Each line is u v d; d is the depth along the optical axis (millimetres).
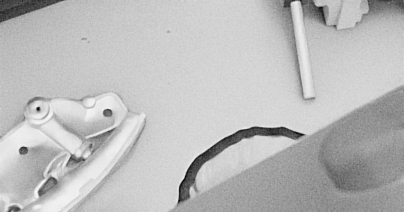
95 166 617
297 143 59
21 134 624
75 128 627
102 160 619
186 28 659
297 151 58
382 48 655
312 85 635
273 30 659
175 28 659
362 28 660
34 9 661
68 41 656
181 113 639
